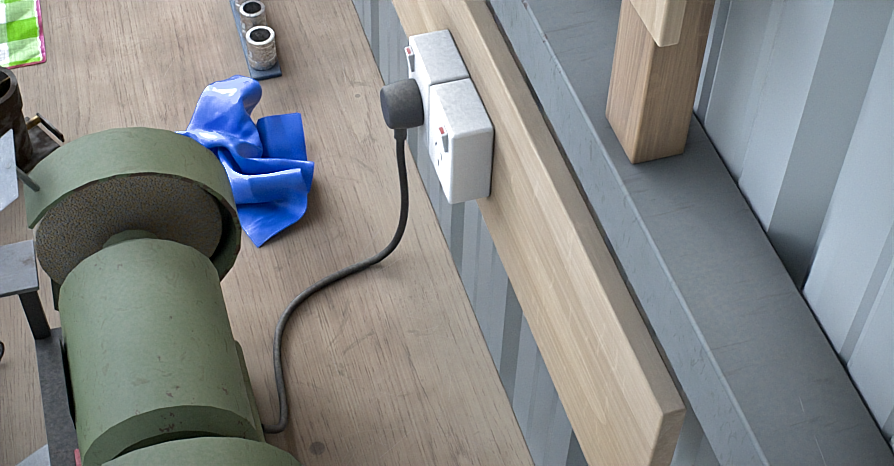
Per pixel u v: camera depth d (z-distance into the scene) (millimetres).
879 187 621
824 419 659
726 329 698
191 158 990
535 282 946
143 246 933
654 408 748
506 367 1476
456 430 1060
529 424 1402
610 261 818
